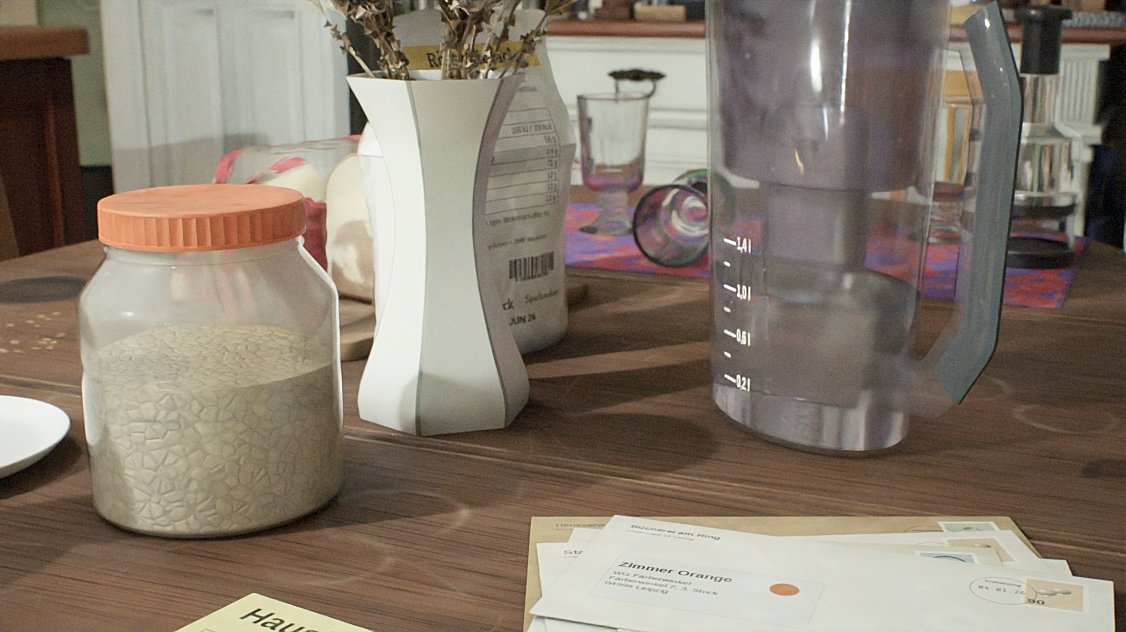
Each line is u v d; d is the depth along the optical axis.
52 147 2.553
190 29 3.488
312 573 0.608
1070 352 0.965
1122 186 2.987
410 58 0.881
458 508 0.682
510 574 0.606
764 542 0.625
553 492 0.703
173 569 0.613
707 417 0.825
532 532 0.649
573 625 0.550
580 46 2.825
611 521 0.649
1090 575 0.604
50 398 0.865
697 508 0.681
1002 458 0.753
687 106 2.769
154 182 3.757
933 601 0.565
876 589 0.576
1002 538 0.634
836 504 0.689
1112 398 0.859
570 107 2.867
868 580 0.585
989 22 0.638
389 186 0.893
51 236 2.581
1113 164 2.508
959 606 0.560
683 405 0.848
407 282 0.803
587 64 2.838
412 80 0.752
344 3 0.707
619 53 2.804
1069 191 1.222
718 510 0.679
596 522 0.660
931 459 0.751
